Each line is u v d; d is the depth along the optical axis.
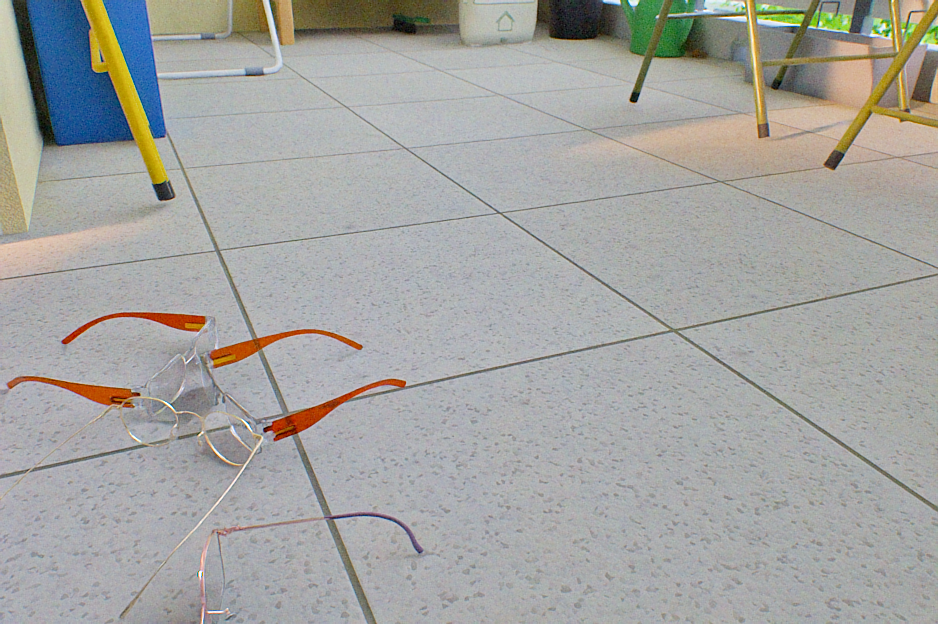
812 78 1.902
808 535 0.530
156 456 0.602
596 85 2.056
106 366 0.724
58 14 1.351
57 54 1.375
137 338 0.774
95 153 1.397
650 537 0.526
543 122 1.663
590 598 0.478
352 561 0.504
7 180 1.004
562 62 2.408
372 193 1.208
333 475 0.581
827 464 0.600
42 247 0.989
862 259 0.974
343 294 0.870
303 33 3.001
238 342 0.767
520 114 1.734
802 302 0.861
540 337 0.781
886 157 1.414
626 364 0.734
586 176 1.299
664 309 0.842
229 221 1.084
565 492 0.566
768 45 2.002
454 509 0.548
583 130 1.597
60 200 1.158
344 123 1.639
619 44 2.780
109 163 1.340
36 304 0.841
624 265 0.952
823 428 0.643
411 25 3.004
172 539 0.521
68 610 0.466
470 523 0.536
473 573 0.495
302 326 0.799
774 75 2.009
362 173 1.306
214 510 0.547
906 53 1.269
